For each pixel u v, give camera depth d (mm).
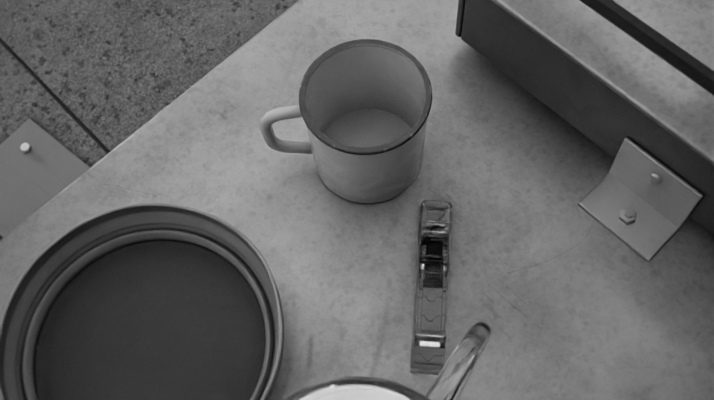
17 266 597
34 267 561
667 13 552
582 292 568
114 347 561
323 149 550
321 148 552
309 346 561
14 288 551
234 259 578
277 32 672
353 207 603
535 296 568
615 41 545
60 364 559
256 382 550
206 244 586
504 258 581
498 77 644
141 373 552
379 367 553
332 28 671
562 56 557
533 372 547
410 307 569
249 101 646
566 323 559
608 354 549
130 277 584
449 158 616
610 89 541
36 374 558
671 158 541
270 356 548
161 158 628
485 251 584
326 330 566
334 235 595
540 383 543
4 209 1621
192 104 647
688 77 505
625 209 584
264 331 564
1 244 605
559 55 558
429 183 608
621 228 583
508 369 548
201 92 651
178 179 620
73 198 618
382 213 600
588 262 577
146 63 1764
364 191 582
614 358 548
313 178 615
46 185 1638
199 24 1800
